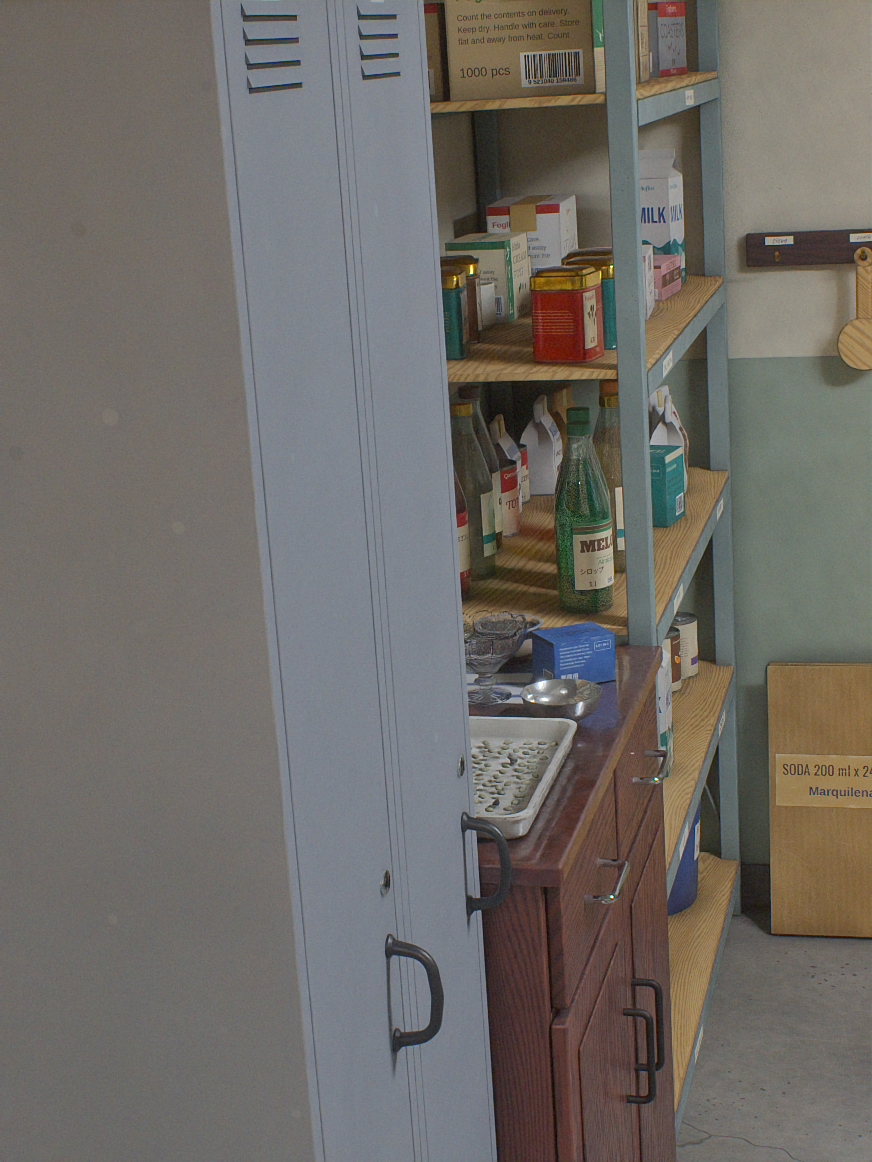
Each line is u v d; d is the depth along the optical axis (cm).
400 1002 173.8
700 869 383.7
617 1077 236.6
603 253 290.0
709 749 336.9
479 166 362.1
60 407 138.7
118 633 142.4
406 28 174.5
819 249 354.5
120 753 145.1
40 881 149.8
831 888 376.1
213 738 142.9
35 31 131.6
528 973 206.4
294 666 145.3
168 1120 152.9
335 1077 155.4
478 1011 202.8
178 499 138.4
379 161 166.4
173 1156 153.7
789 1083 327.1
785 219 356.8
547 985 207.1
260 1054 149.2
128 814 146.3
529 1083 210.0
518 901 204.4
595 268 278.8
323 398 151.8
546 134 363.1
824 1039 340.5
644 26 304.5
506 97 263.0
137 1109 153.4
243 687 141.1
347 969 158.4
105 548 140.8
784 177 354.8
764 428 368.0
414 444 177.6
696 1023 324.4
